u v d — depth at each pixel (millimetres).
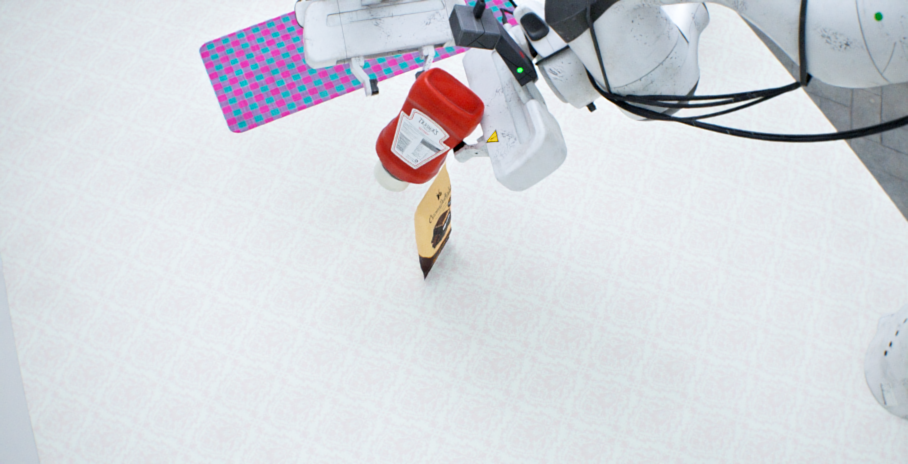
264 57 1422
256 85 1388
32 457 1018
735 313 1161
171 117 1355
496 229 1237
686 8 841
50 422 1071
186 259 1211
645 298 1175
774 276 1192
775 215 1249
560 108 1359
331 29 995
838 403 1084
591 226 1239
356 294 1181
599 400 1095
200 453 1054
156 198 1269
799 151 1315
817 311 1160
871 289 1178
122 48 1445
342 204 1261
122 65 1422
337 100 1370
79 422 1072
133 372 1114
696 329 1149
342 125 1342
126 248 1221
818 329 1145
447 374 1117
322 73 1400
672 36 796
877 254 1210
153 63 1422
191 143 1326
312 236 1232
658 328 1150
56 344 1134
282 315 1163
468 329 1152
